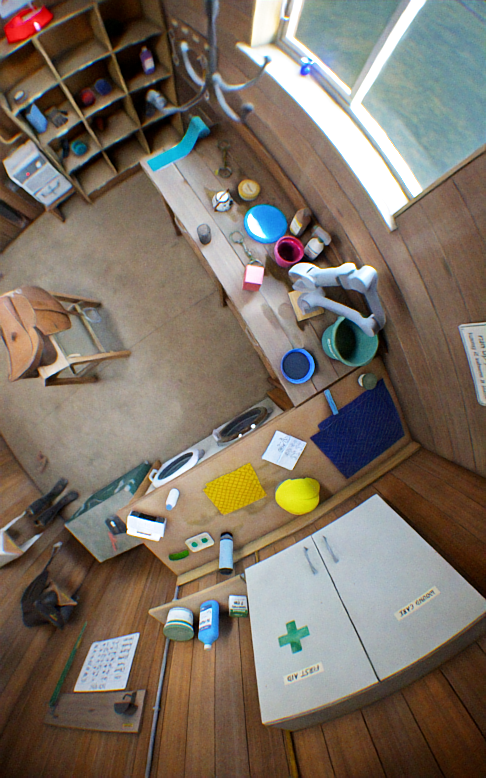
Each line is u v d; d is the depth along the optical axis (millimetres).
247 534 1432
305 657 532
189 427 2184
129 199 1712
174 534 1394
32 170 1030
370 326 818
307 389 1275
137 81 845
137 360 2026
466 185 367
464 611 400
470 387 753
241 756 395
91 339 1663
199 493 1347
